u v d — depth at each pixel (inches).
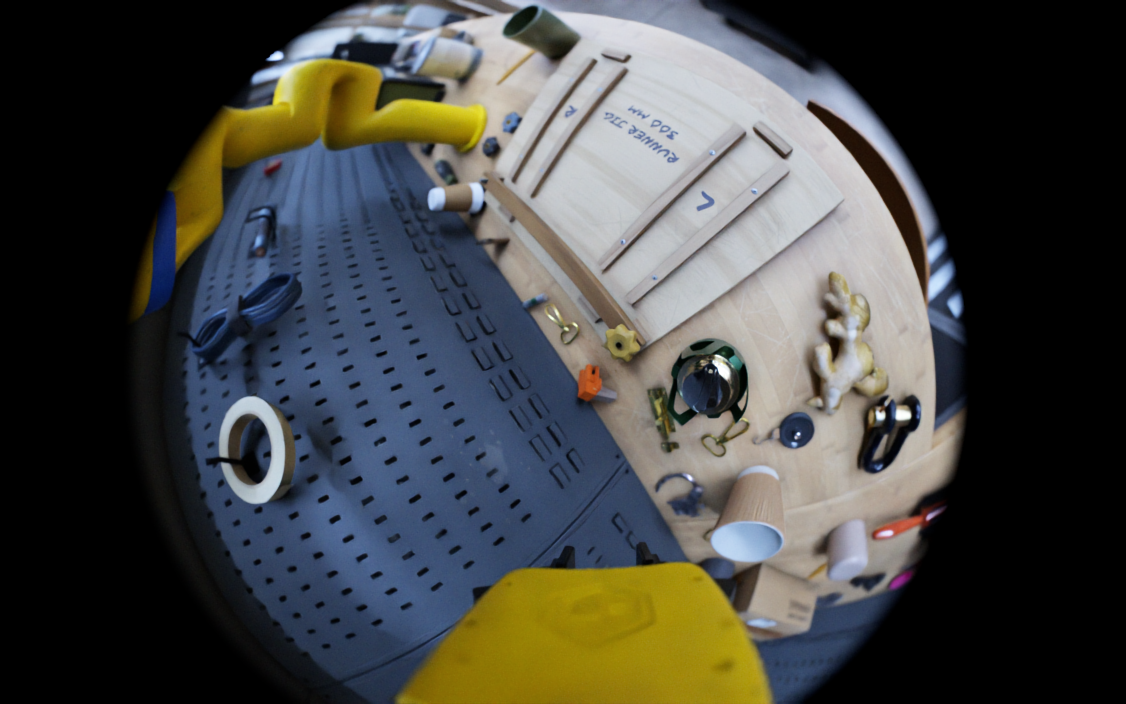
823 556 5.14
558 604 2.35
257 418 5.43
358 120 5.56
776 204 4.39
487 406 12.43
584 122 7.29
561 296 14.44
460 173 15.44
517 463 11.95
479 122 11.04
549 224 11.85
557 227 11.62
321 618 3.11
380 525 7.29
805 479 6.88
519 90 8.16
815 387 6.02
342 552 5.70
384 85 6.68
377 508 7.56
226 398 4.31
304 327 8.24
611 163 7.95
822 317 5.04
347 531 6.31
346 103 3.88
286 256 8.12
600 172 8.53
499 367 13.79
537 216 11.35
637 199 8.20
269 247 7.26
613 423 15.70
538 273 14.89
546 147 9.35
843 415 4.95
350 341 9.63
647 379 12.63
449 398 11.51
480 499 10.18
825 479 5.85
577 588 2.81
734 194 5.40
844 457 4.91
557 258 11.42
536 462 12.51
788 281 5.75
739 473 10.09
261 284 5.51
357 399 8.95
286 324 7.59
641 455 15.00
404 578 6.61
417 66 5.77
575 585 2.92
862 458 3.74
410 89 8.80
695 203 6.68
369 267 11.54
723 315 8.48
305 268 8.91
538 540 10.56
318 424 7.43
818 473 6.22
